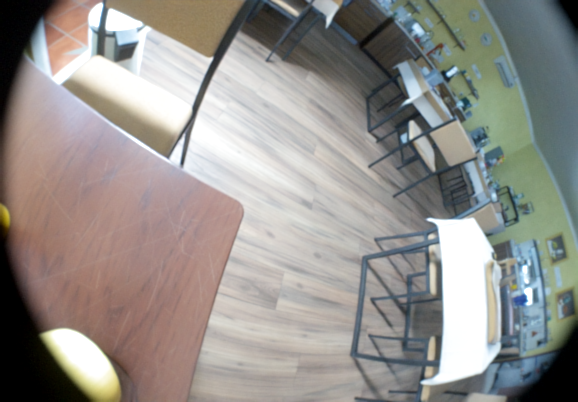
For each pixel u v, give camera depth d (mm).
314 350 874
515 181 4387
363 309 1172
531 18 1248
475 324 565
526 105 3458
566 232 2502
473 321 580
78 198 99
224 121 1111
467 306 640
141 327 97
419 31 3018
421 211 2237
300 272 1032
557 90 1614
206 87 481
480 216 984
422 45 3360
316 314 977
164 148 427
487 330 549
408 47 3162
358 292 1205
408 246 1100
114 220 115
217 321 700
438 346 769
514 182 4408
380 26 3272
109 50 489
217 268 151
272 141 1271
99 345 70
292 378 739
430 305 1677
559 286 2133
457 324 626
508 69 2973
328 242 1225
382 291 1339
